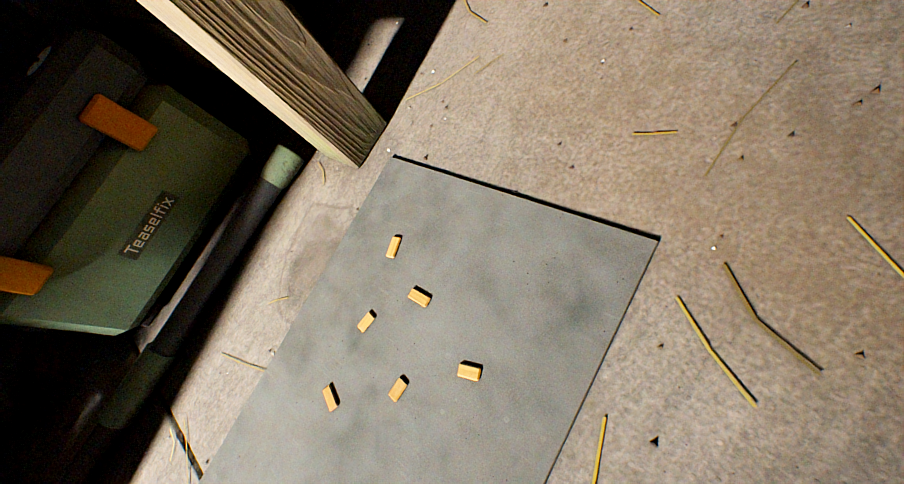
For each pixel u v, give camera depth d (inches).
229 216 22.06
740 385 9.16
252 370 16.62
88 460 17.84
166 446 17.29
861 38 10.83
